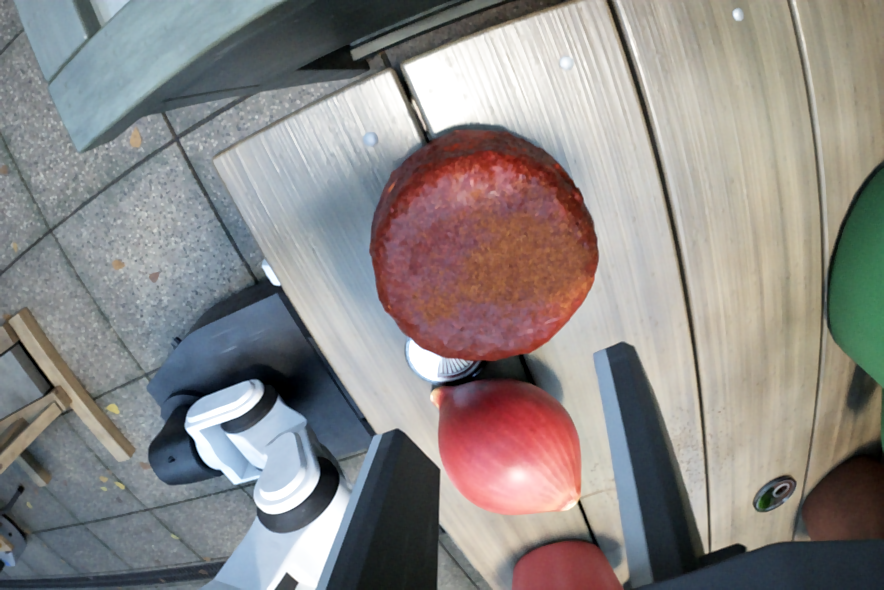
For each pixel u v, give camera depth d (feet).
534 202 0.541
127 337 3.843
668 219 0.767
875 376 0.757
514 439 0.708
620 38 0.649
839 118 0.680
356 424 3.670
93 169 3.123
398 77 0.653
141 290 3.639
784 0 0.587
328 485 2.108
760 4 0.594
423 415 0.928
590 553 1.108
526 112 0.678
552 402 0.775
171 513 5.005
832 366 0.949
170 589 5.938
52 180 3.115
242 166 0.689
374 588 0.274
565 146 0.704
